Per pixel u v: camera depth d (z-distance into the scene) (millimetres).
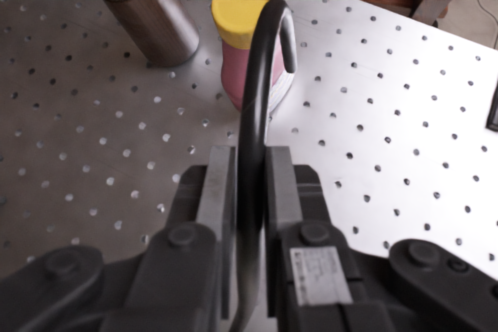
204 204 93
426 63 403
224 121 391
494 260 337
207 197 95
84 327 69
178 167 377
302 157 375
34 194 374
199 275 71
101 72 416
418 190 360
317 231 81
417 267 75
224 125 390
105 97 406
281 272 80
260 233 119
